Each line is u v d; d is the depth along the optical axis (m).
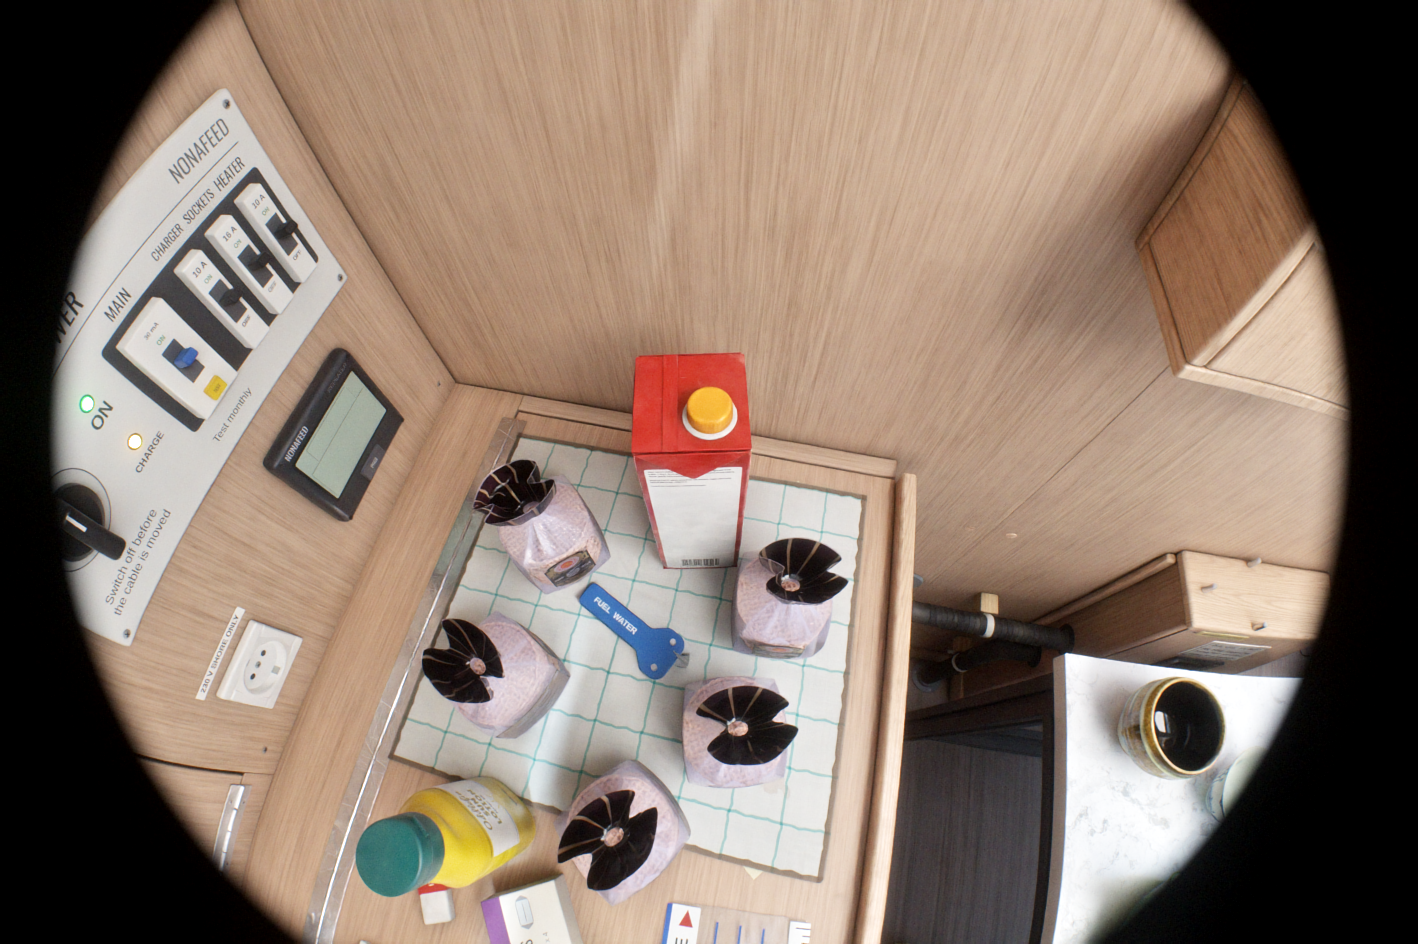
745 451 0.314
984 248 0.332
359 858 0.260
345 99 0.331
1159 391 0.394
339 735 0.436
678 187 0.345
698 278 0.408
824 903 0.374
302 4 0.276
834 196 0.327
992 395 0.446
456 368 0.597
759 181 0.329
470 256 0.440
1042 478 0.531
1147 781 0.463
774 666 0.461
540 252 0.420
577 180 0.356
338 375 0.424
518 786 0.418
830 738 0.432
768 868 0.386
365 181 0.391
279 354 0.370
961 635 1.047
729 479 0.345
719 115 0.299
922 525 0.675
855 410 0.505
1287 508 0.473
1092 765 0.476
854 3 0.236
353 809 0.406
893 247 0.348
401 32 0.287
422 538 0.527
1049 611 0.842
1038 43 0.229
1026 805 1.072
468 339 0.544
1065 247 0.316
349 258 0.431
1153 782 0.462
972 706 0.746
